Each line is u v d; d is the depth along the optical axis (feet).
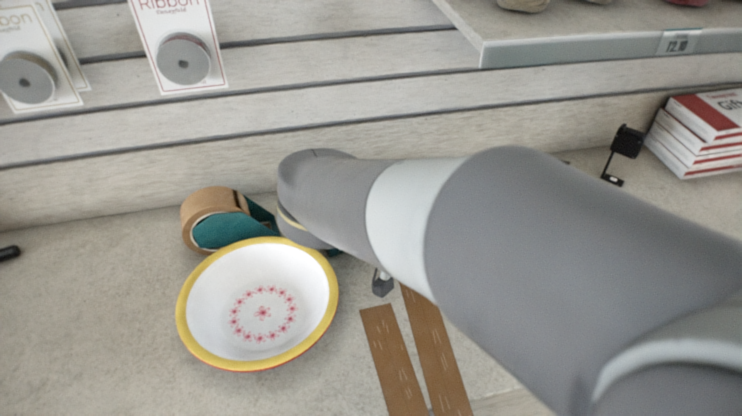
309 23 2.112
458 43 2.366
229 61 2.142
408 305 2.172
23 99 1.657
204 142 2.412
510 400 2.210
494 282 0.505
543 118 2.861
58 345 1.964
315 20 2.110
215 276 2.139
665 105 3.044
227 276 2.176
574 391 0.425
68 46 1.751
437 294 0.604
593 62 2.657
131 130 2.253
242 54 2.135
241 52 2.127
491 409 2.231
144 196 2.540
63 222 2.521
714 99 2.914
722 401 0.267
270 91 2.311
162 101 2.229
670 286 0.376
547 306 0.447
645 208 0.472
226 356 1.813
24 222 2.453
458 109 2.702
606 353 0.389
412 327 2.085
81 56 1.953
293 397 1.834
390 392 1.858
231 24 2.028
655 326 0.366
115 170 2.382
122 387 1.837
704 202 2.759
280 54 2.180
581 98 2.842
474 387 1.880
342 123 2.566
